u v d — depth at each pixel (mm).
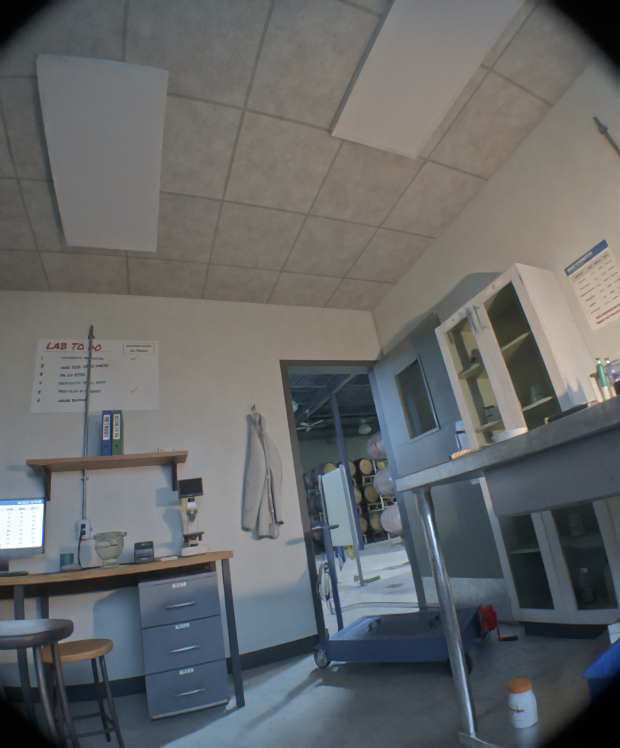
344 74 1762
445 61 1704
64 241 2398
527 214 2260
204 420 2873
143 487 2536
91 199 2101
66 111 1613
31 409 2446
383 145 2127
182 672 1732
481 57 1691
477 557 2410
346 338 3698
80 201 2095
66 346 2698
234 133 1965
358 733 1327
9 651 1866
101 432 2571
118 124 1739
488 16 1500
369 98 1850
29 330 2642
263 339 3348
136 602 2249
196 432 2816
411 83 1798
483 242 2604
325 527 2517
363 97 1841
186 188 2232
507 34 1621
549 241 2128
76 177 1948
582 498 667
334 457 16572
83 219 2217
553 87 1904
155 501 2530
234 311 3352
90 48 1428
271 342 3366
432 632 1856
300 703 1699
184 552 2107
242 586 2515
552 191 2087
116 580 2215
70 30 1330
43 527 2070
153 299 3112
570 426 619
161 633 1771
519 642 1835
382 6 1486
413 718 1355
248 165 2166
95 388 2665
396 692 1628
